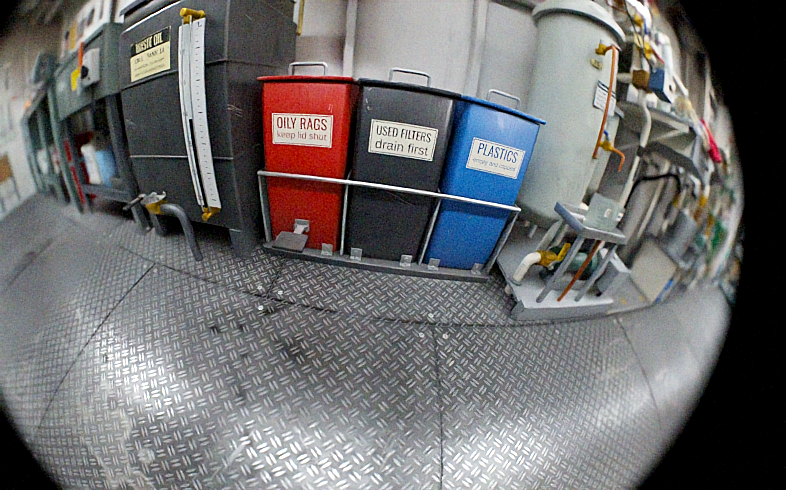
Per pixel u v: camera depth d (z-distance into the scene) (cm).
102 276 52.5
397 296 66.0
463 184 57.8
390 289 68.4
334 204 67.1
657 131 29.9
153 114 50.1
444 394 39.7
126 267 59.6
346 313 59.7
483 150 52.0
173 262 67.1
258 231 80.8
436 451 28.3
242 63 48.1
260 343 48.8
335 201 66.6
